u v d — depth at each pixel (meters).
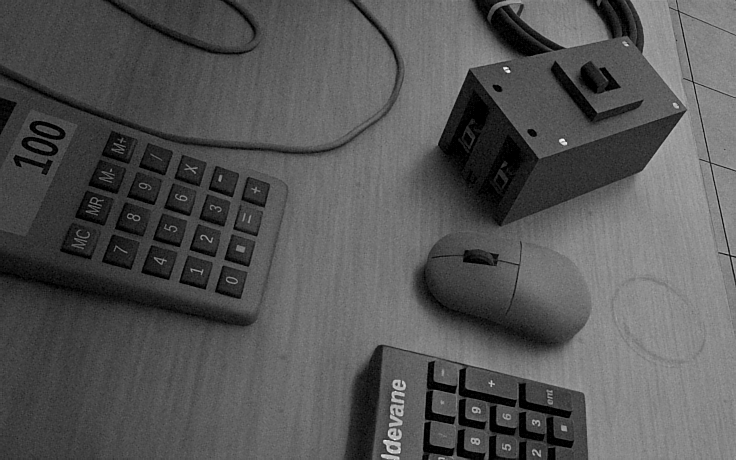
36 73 0.444
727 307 0.616
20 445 0.352
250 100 0.501
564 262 0.507
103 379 0.380
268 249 0.441
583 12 0.724
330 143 0.508
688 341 0.577
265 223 0.448
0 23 0.449
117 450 0.368
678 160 0.681
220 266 0.422
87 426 0.367
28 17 0.459
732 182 2.029
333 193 0.495
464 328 0.491
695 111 2.111
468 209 0.541
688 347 0.574
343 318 0.455
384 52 0.578
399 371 0.431
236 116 0.490
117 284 0.392
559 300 0.492
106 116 0.446
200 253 0.419
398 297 0.479
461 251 0.484
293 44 0.541
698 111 2.118
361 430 0.426
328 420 0.421
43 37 0.457
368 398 0.423
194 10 0.516
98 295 0.399
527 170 0.504
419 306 0.483
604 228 0.595
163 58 0.487
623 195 0.624
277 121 0.503
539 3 0.699
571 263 0.513
